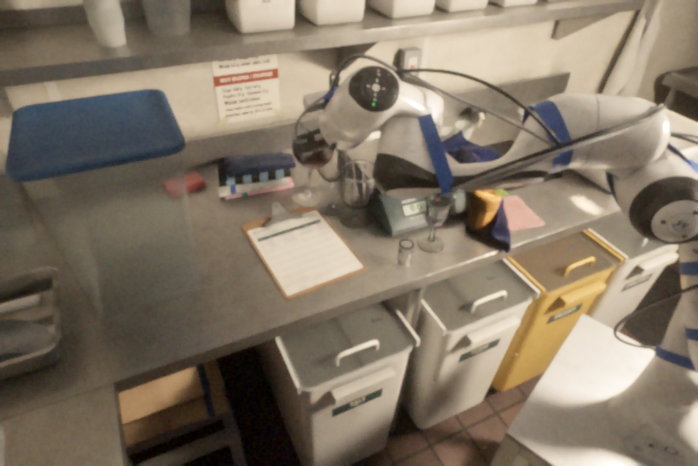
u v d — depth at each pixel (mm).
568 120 655
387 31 1275
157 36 1142
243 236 1280
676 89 2355
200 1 1296
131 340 1002
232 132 1527
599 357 1177
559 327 1673
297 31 1214
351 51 1500
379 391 1341
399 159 686
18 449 817
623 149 652
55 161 800
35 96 1261
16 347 970
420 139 690
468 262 1238
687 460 950
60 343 974
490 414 1870
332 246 1255
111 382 924
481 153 1579
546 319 1571
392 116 697
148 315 1056
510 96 621
